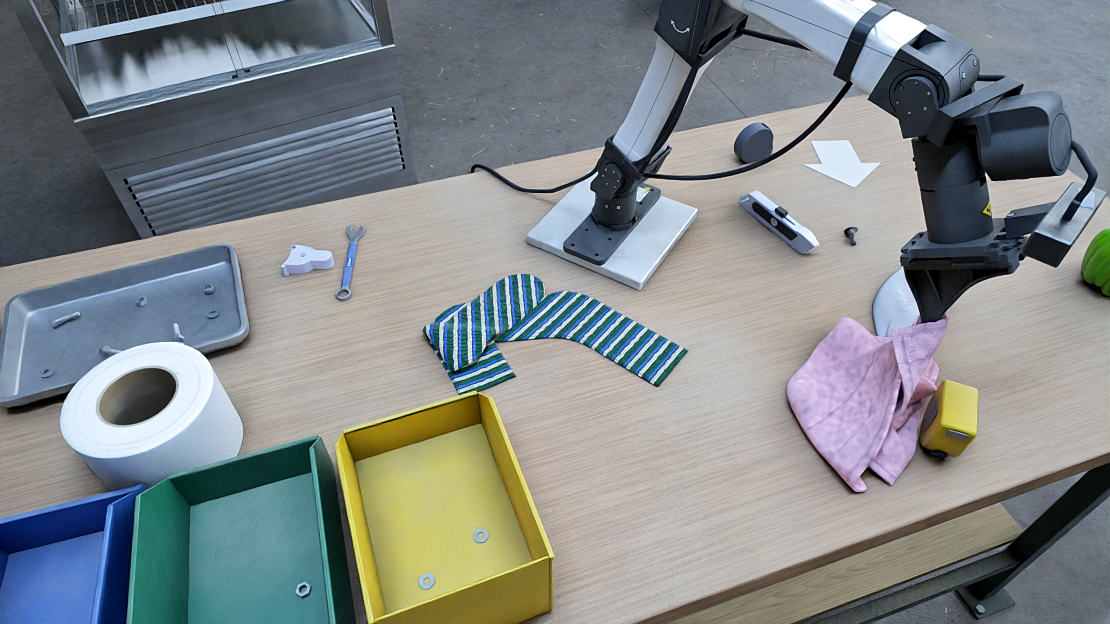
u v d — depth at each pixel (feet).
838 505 2.581
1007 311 3.235
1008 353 3.066
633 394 2.926
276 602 2.338
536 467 2.694
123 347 3.108
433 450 2.732
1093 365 3.018
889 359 2.652
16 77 10.285
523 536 2.491
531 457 2.724
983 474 2.664
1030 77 10.142
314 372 3.013
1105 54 10.594
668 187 3.880
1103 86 9.962
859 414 2.710
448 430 2.772
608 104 9.700
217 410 2.569
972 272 2.276
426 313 3.244
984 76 2.180
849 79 2.239
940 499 2.595
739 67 10.380
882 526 2.524
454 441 2.760
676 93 2.776
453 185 3.902
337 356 3.073
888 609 4.409
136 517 2.121
